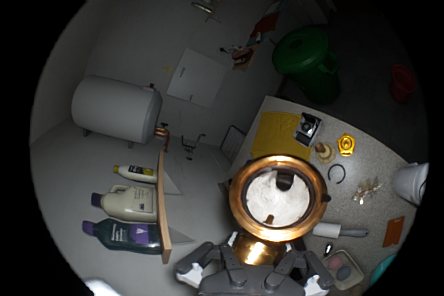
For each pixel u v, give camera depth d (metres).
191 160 0.995
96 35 0.309
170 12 0.606
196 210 0.561
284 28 1.136
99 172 0.380
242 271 0.058
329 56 0.540
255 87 1.440
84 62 0.363
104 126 0.486
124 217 0.246
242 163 0.741
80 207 0.173
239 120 1.570
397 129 0.308
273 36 1.159
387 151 0.148
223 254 0.083
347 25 0.559
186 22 0.740
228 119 1.491
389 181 0.122
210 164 1.084
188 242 0.370
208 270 0.285
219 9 0.765
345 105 0.844
